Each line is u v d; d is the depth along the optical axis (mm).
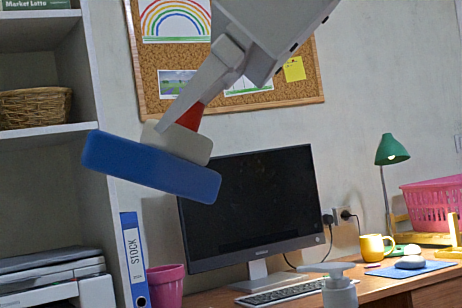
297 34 332
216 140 2312
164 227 2200
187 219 2051
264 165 2201
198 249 2060
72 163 2035
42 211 2029
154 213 2188
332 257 2486
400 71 2710
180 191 360
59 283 1658
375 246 2246
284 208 2224
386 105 2662
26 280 1634
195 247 2055
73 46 1835
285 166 2240
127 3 2189
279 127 2431
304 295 1861
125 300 1698
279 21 332
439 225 2403
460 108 2841
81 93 1823
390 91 2678
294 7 332
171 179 350
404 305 1902
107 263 1809
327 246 2480
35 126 1715
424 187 2416
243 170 2161
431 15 2812
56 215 2047
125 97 2178
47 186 2042
